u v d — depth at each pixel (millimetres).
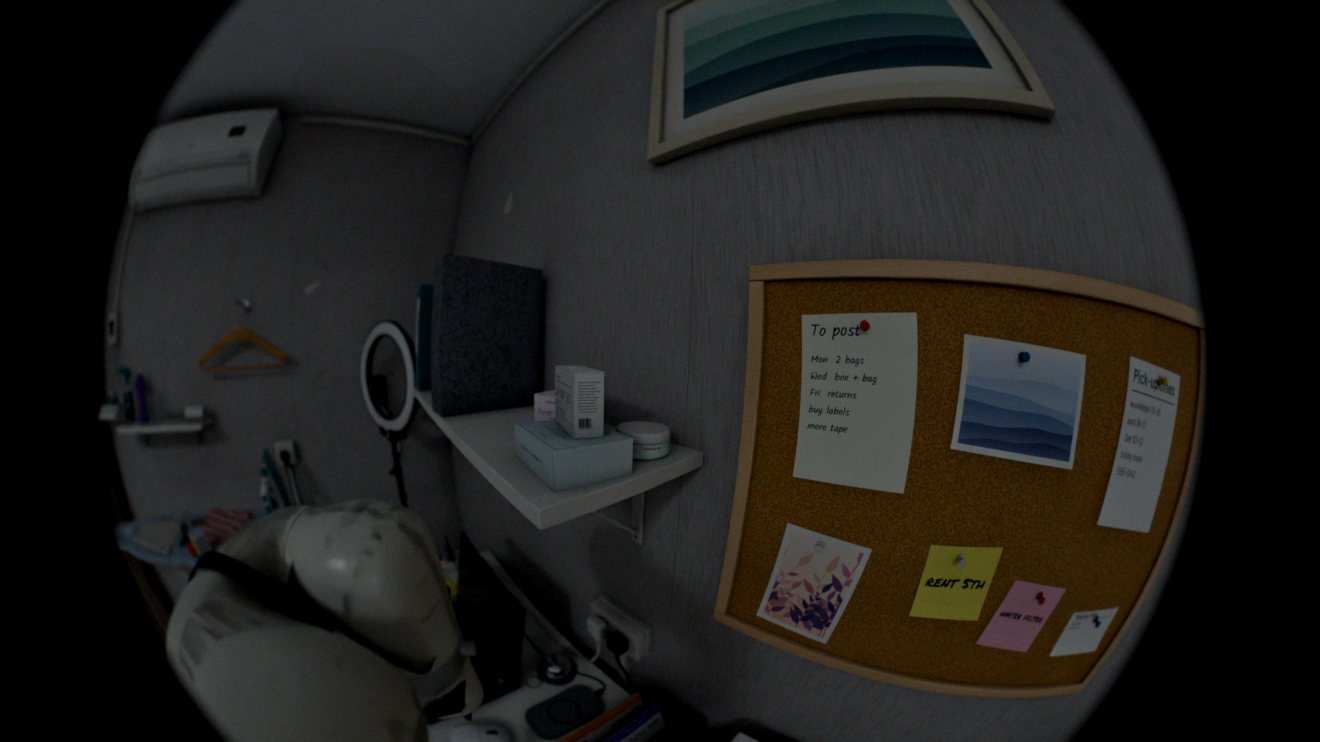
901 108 175
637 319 428
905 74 154
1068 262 94
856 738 184
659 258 398
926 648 163
